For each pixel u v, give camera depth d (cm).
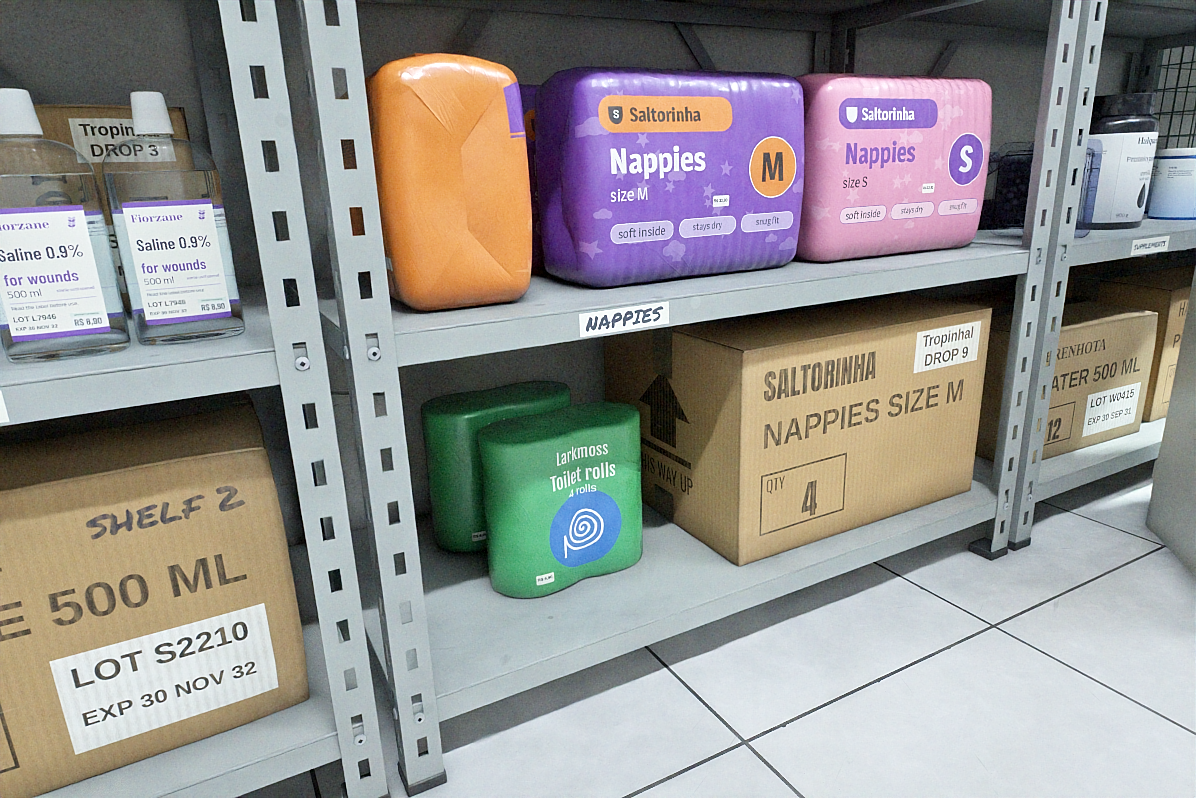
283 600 69.5
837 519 101.6
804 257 96.3
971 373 107.5
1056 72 94.5
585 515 91.0
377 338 62.5
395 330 63.7
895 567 113.1
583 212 77.8
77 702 62.9
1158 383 138.0
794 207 89.1
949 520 107.0
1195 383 109.8
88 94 83.8
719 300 78.4
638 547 96.3
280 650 70.5
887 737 80.0
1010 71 153.0
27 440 67.8
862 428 99.7
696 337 94.9
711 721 83.2
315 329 59.8
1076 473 120.2
